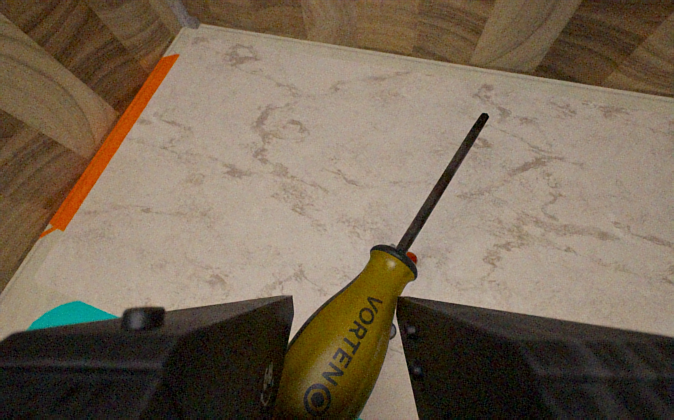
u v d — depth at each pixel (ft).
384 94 1.723
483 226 1.385
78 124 1.636
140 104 1.885
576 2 1.291
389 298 0.404
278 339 0.328
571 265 1.286
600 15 1.306
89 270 1.499
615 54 1.431
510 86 1.660
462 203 1.436
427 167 1.525
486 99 1.641
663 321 1.177
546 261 1.302
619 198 1.371
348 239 1.426
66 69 1.514
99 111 1.725
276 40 1.977
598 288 1.243
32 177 1.498
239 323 0.206
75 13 1.488
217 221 1.529
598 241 1.311
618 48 1.403
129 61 1.816
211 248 1.478
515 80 1.671
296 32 1.916
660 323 1.176
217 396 0.171
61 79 1.505
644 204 1.350
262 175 1.603
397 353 1.227
